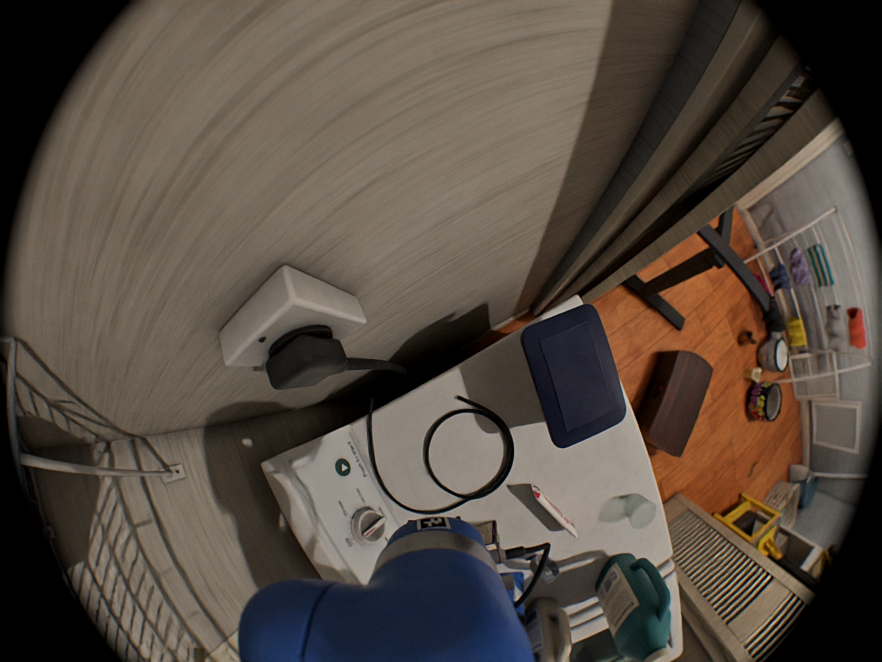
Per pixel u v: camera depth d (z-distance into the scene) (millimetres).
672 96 131
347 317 241
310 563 409
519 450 449
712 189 298
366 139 120
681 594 496
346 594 68
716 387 1055
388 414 503
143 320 108
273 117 78
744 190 130
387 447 498
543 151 199
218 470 347
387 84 93
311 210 146
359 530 380
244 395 354
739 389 998
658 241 326
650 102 158
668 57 95
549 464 435
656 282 1033
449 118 131
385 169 149
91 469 67
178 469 262
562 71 114
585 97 143
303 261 185
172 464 258
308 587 68
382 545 413
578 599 378
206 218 98
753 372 902
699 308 1127
